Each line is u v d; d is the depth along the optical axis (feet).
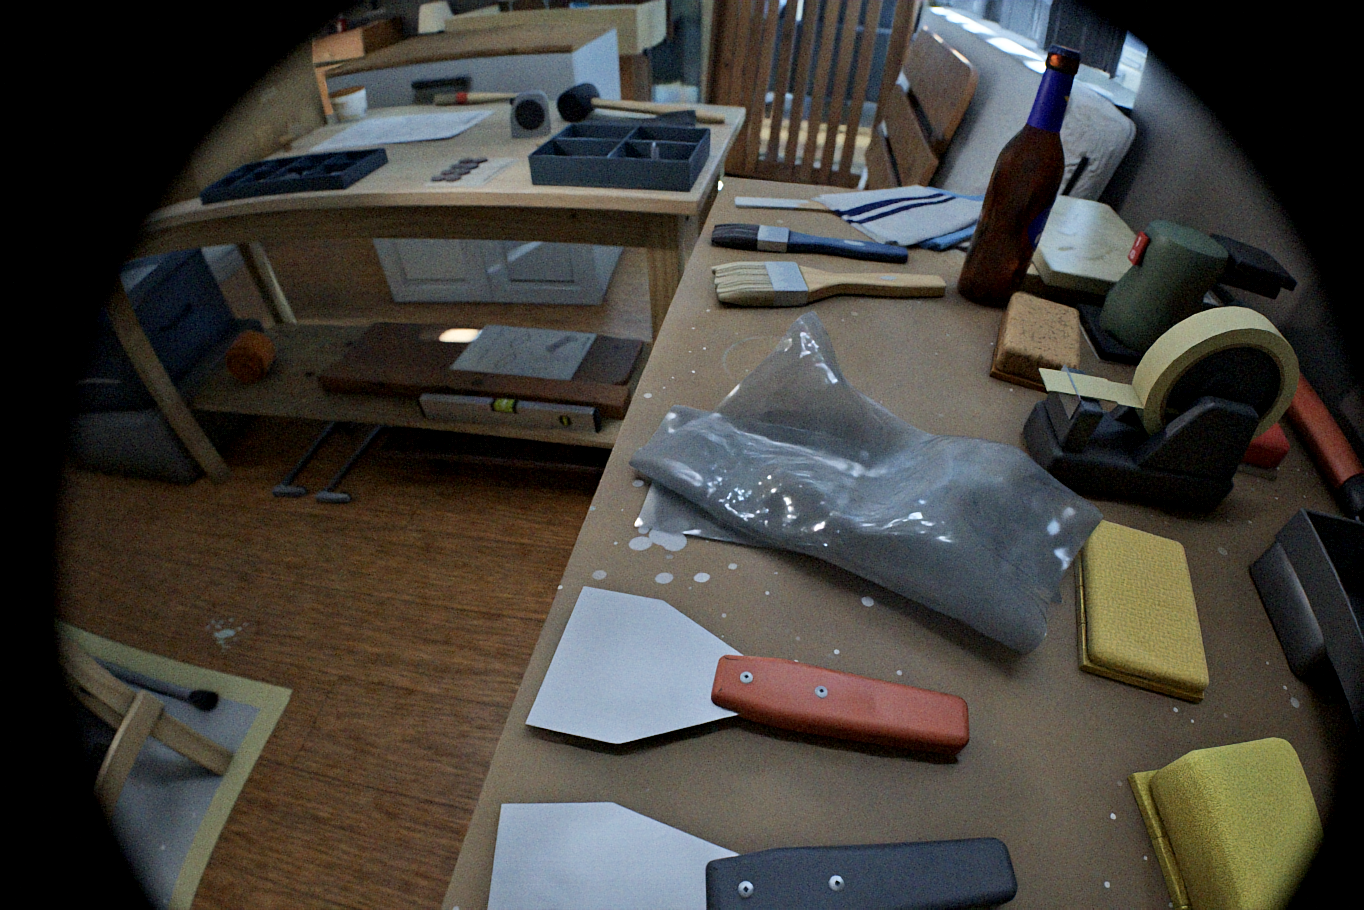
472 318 6.287
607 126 2.698
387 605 3.891
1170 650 0.936
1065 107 1.336
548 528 4.371
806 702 0.859
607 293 6.681
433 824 3.016
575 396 4.010
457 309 6.417
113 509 4.386
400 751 3.261
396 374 4.151
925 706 0.860
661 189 2.403
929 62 4.406
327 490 4.509
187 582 3.939
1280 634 1.004
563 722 0.857
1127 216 2.769
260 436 4.990
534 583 4.047
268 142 3.015
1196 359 1.015
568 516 4.453
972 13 6.739
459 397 3.937
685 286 1.776
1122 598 1.004
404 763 3.218
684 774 0.845
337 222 2.752
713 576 1.074
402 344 4.528
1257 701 0.929
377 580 4.020
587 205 2.432
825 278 1.737
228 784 3.050
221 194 2.514
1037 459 1.268
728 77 8.534
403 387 4.112
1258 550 1.161
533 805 0.779
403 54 4.706
